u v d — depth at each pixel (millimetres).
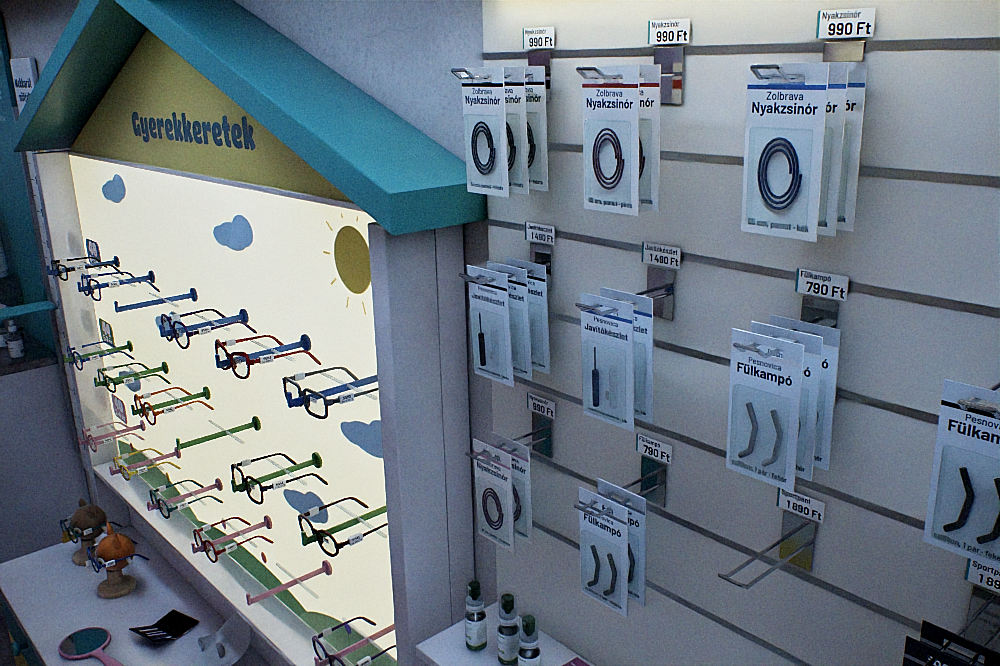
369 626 1542
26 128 2113
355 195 1065
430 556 1265
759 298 831
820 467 793
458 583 1317
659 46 853
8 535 2963
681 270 893
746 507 897
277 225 1470
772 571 805
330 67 1338
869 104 711
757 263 824
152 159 1856
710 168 840
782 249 801
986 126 649
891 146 705
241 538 1923
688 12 820
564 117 968
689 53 828
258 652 2006
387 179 1041
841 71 663
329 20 1312
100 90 1996
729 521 918
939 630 703
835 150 683
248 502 1844
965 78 652
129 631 2097
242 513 1884
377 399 1347
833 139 682
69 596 2242
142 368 2183
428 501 1239
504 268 1010
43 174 2226
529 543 1097
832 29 716
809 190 676
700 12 810
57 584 2296
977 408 581
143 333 2118
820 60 734
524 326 1011
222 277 1688
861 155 726
